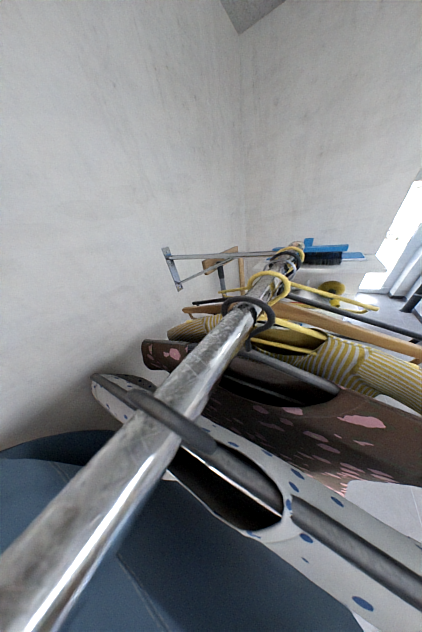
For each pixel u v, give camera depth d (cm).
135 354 44.8
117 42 27.3
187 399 6.6
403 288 271.5
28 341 26.2
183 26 36.1
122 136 30.9
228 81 52.3
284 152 64.0
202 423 14.6
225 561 23.9
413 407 19.6
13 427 26.9
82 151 26.6
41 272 25.7
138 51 30.1
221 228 68.3
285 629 18.5
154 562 14.9
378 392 21.2
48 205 24.7
